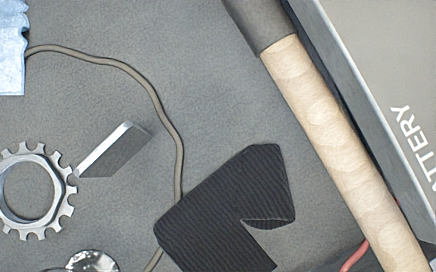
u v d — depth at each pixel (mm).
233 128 647
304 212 638
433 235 293
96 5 661
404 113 287
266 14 418
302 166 643
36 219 638
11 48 653
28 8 661
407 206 315
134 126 500
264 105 649
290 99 427
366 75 289
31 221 619
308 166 643
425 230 303
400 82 288
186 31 657
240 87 651
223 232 631
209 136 646
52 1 661
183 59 654
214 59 654
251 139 646
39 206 639
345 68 301
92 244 635
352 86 305
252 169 629
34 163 644
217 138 646
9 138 646
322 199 639
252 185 629
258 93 650
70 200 640
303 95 417
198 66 653
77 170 481
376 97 288
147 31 657
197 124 647
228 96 650
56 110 649
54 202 616
